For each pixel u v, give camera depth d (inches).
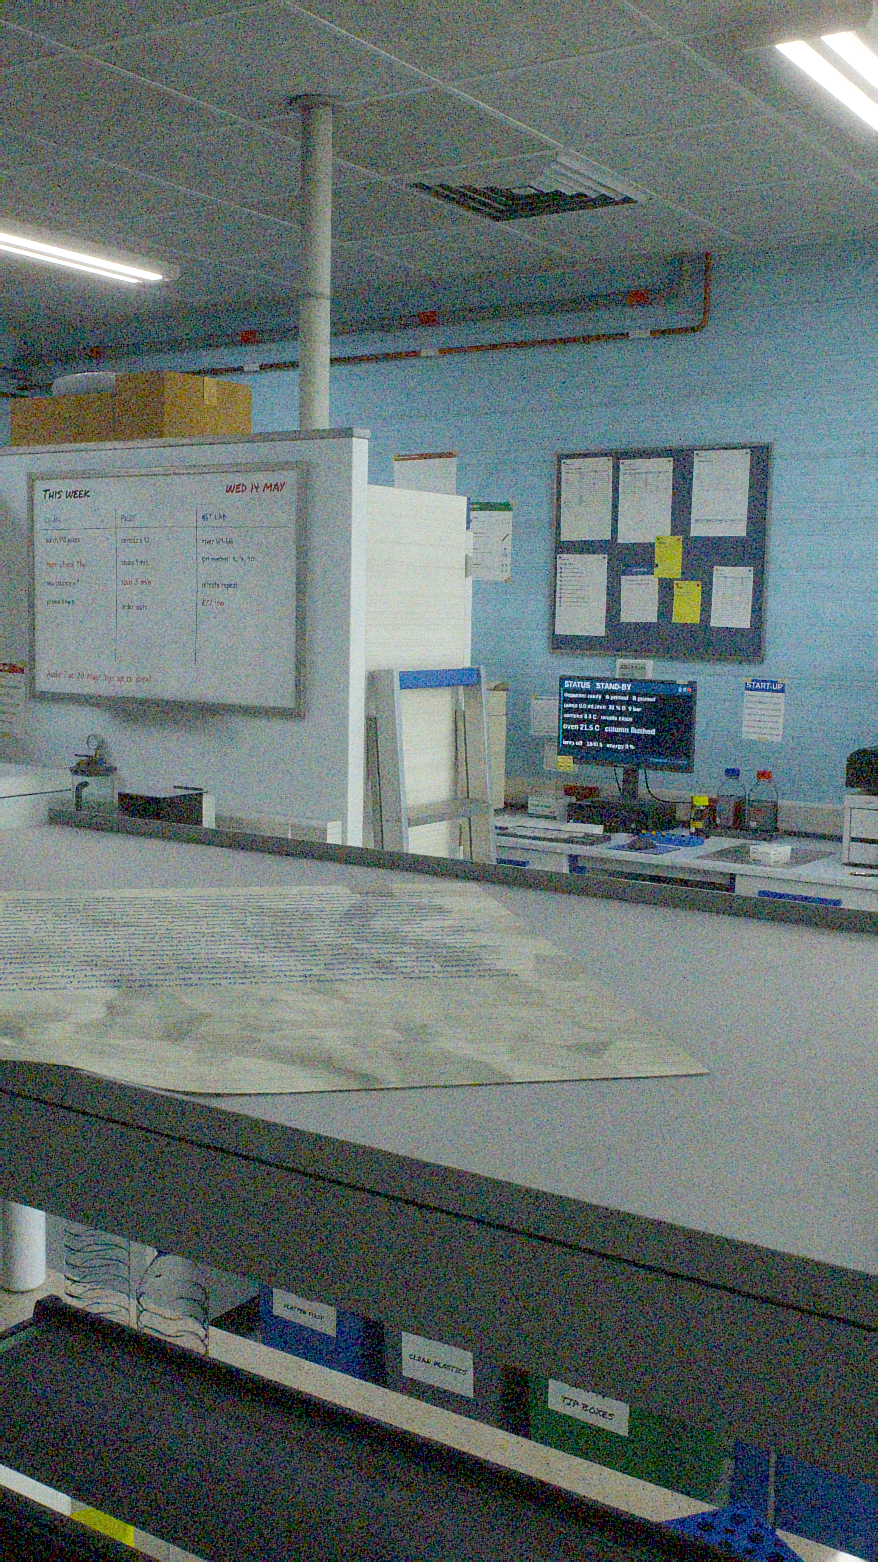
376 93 149.32
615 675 227.09
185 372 265.35
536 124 158.03
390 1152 12.59
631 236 204.59
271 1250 13.38
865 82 138.49
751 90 146.38
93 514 158.91
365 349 246.55
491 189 184.04
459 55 138.58
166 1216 14.05
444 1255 12.37
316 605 144.75
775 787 214.97
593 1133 14.07
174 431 160.30
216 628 151.09
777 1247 10.85
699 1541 25.55
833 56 131.97
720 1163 13.37
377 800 147.36
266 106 153.90
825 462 207.27
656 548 221.17
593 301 221.16
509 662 236.80
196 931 22.22
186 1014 17.75
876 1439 10.51
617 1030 17.44
